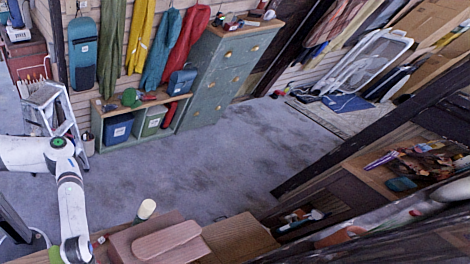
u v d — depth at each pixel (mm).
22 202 1796
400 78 2205
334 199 1406
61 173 371
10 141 385
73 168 370
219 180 1880
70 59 1358
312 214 1170
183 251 474
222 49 1498
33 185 1892
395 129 1078
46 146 382
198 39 1592
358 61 2133
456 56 2157
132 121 1852
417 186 836
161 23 1403
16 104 2572
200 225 1646
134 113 1966
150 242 433
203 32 1536
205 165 1979
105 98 1706
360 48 2191
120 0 1163
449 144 953
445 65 2116
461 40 2107
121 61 1475
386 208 594
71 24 1196
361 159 918
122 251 477
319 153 2032
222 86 1820
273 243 1039
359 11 1849
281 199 1728
